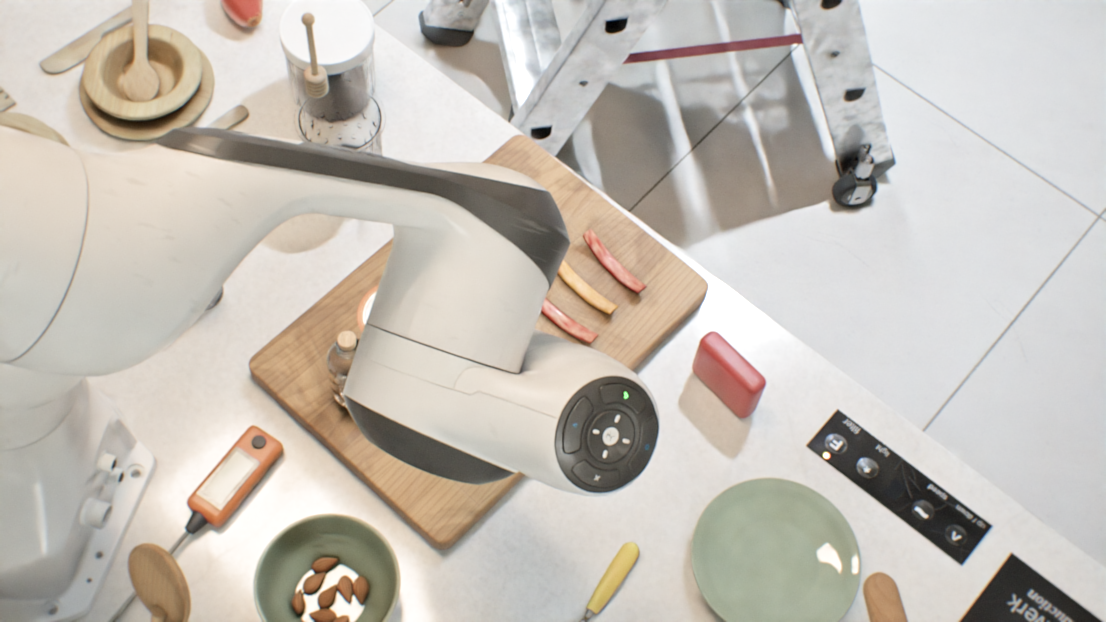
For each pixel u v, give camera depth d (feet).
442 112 5.023
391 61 5.112
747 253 8.357
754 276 8.289
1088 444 7.914
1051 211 8.600
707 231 8.411
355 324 4.549
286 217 2.588
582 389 2.808
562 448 2.812
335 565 4.237
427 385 2.826
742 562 4.312
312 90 4.628
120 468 4.323
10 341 2.303
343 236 4.776
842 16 7.186
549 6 7.892
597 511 4.384
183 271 2.421
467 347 2.836
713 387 4.548
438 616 4.210
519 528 4.346
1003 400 8.010
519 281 2.868
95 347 2.367
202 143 2.503
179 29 5.127
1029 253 8.457
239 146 2.521
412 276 2.858
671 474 4.451
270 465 4.358
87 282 2.302
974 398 8.006
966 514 4.431
